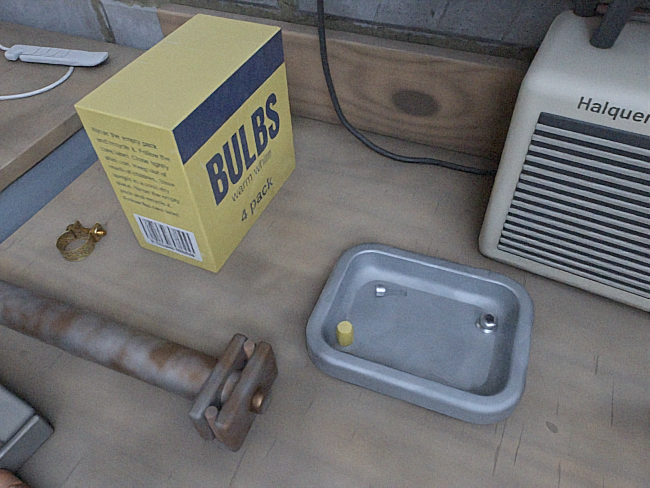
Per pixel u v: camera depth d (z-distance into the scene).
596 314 0.328
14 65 0.526
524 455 0.271
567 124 0.257
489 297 0.330
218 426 0.254
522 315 0.304
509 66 0.378
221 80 0.304
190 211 0.320
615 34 0.259
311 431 0.284
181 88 0.299
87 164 0.497
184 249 0.358
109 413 0.296
